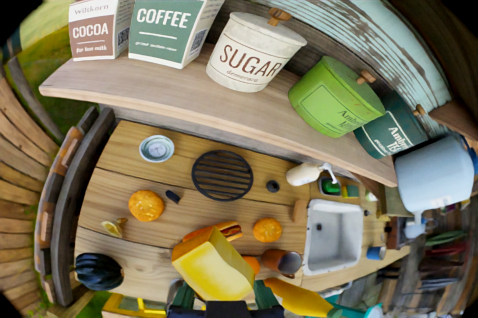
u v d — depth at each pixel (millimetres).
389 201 331
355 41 162
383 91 244
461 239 829
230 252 211
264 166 573
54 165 285
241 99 177
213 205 460
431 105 218
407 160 366
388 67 186
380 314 645
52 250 192
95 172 359
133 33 105
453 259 788
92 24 66
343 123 179
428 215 1614
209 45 205
